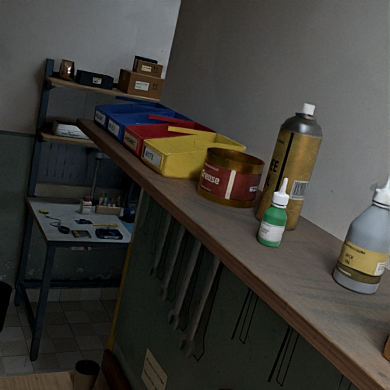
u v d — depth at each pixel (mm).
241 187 836
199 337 1127
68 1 3035
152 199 1392
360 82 798
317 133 750
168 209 808
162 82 3218
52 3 3000
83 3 3075
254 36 1060
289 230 790
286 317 546
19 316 3389
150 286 1364
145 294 1388
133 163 972
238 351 996
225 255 657
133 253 1480
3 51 2973
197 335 1135
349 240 614
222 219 767
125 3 3184
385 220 598
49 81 2936
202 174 865
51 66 3067
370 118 776
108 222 3141
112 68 3288
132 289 1468
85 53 3181
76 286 3650
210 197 847
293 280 605
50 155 3281
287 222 781
